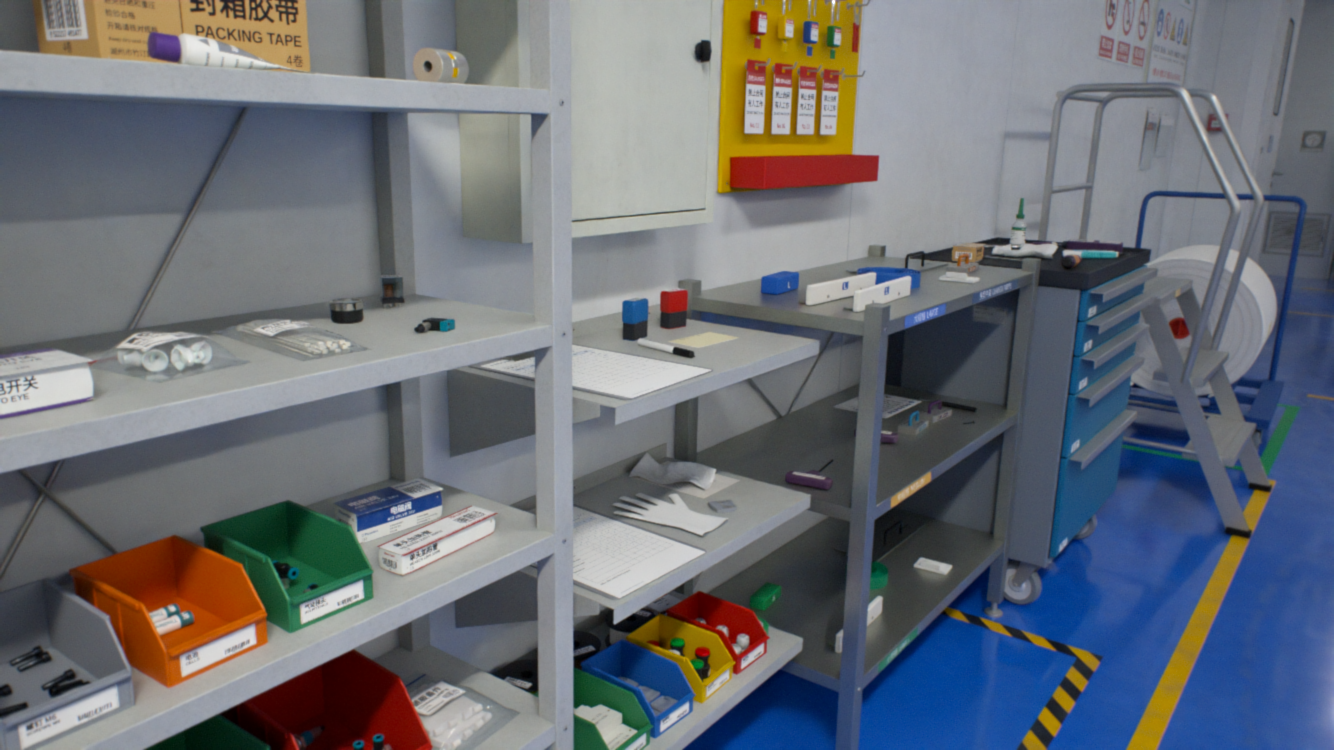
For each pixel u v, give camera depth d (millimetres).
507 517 1326
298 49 1059
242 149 1207
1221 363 3503
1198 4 5518
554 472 1253
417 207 1431
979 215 3327
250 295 1245
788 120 2156
